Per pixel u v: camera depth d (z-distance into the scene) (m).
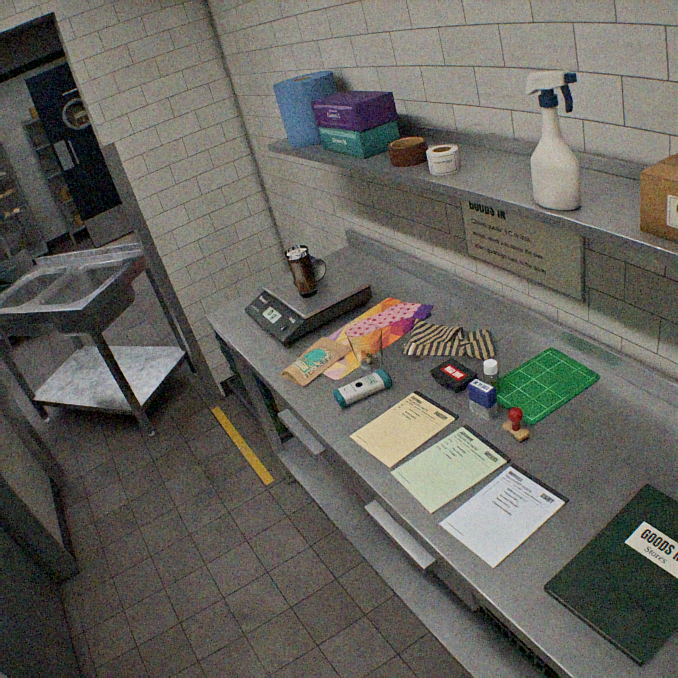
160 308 4.257
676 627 0.744
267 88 2.151
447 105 1.337
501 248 1.438
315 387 1.501
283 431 2.533
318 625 1.850
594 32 0.875
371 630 1.791
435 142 1.402
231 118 2.507
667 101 0.828
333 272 1.855
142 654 1.863
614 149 0.984
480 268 1.573
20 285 3.107
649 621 0.750
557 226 0.916
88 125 5.394
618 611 0.782
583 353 1.330
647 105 0.868
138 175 2.393
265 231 2.843
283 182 2.497
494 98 1.189
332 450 1.313
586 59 0.925
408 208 1.739
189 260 2.691
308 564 2.082
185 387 3.278
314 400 1.457
